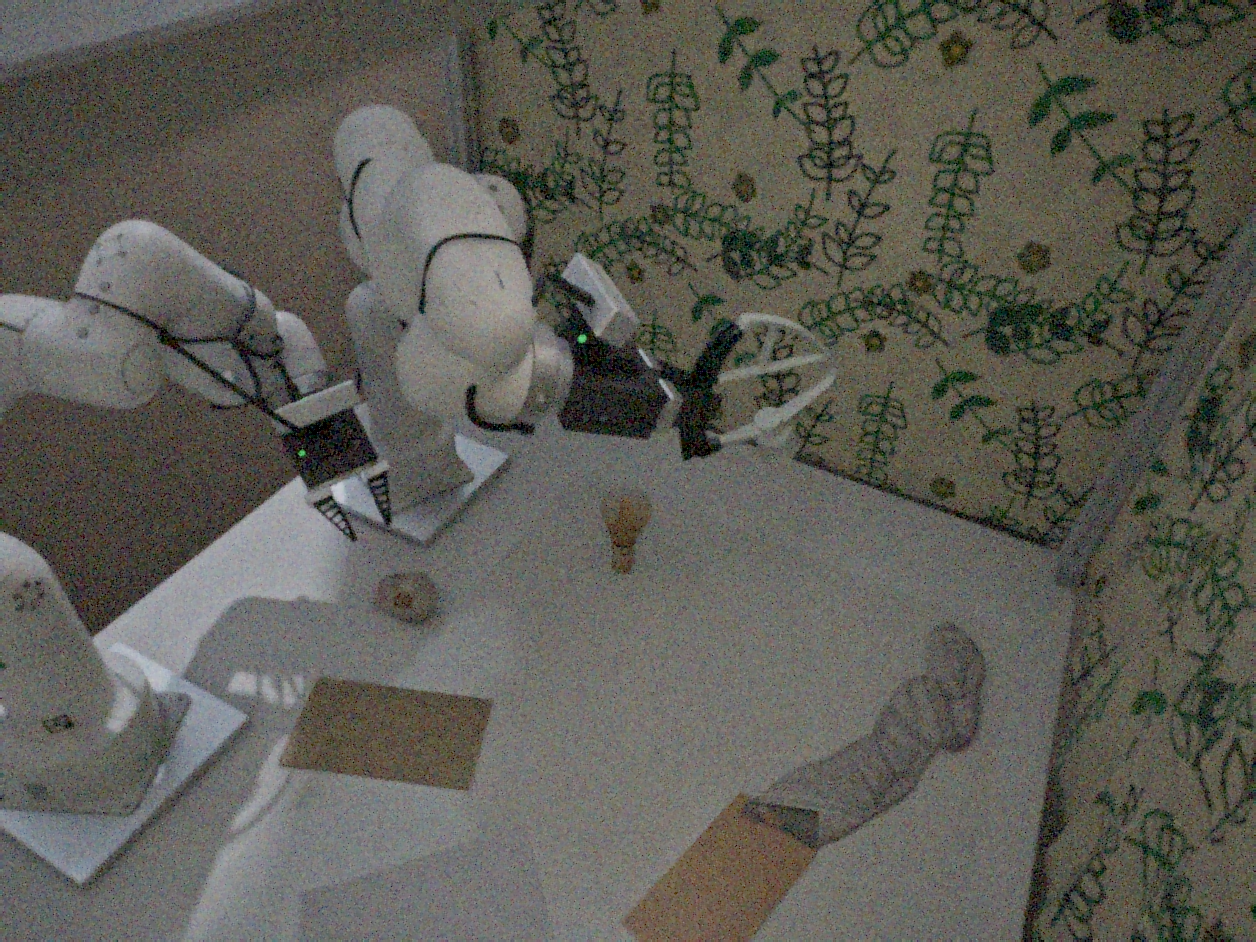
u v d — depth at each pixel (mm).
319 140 1851
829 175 962
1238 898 439
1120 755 738
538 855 774
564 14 1004
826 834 791
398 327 950
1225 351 822
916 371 1051
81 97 122
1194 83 762
